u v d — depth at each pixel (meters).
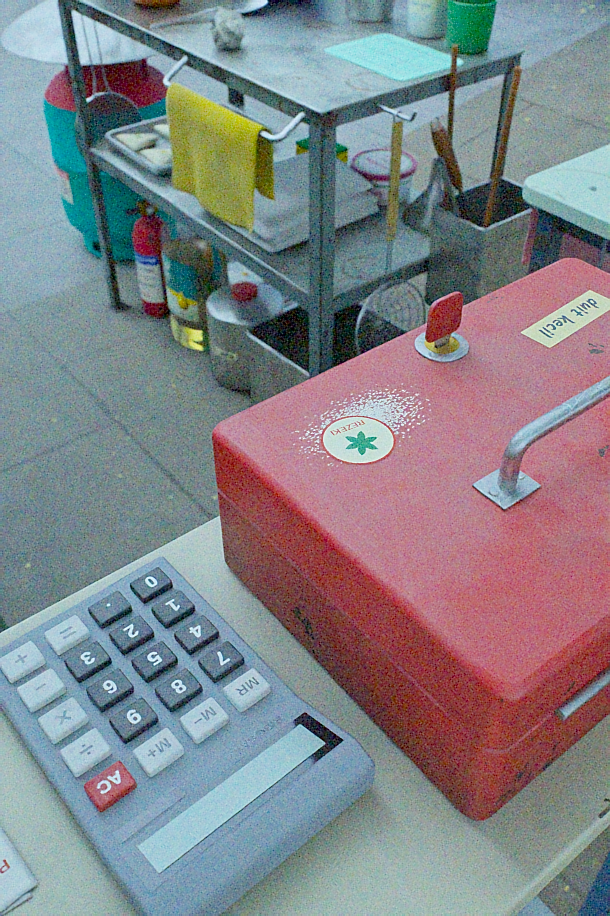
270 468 0.367
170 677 0.384
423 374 0.416
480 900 0.324
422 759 0.353
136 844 0.325
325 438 0.381
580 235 0.896
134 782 0.344
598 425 0.387
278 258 1.481
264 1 1.512
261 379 1.710
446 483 0.360
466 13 1.302
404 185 1.610
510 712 0.292
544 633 0.304
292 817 0.325
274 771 0.340
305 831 0.331
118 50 1.871
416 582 0.321
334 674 0.389
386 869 0.333
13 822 0.347
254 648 0.408
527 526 0.342
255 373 1.718
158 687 0.375
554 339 0.437
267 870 0.326
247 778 0.340
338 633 0.367
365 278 1.431
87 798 0.343
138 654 0.393
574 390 0.406
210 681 0.382
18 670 0.382
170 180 1.709
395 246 1.510
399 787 0.357
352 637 0.358
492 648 0.299
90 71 2.025
